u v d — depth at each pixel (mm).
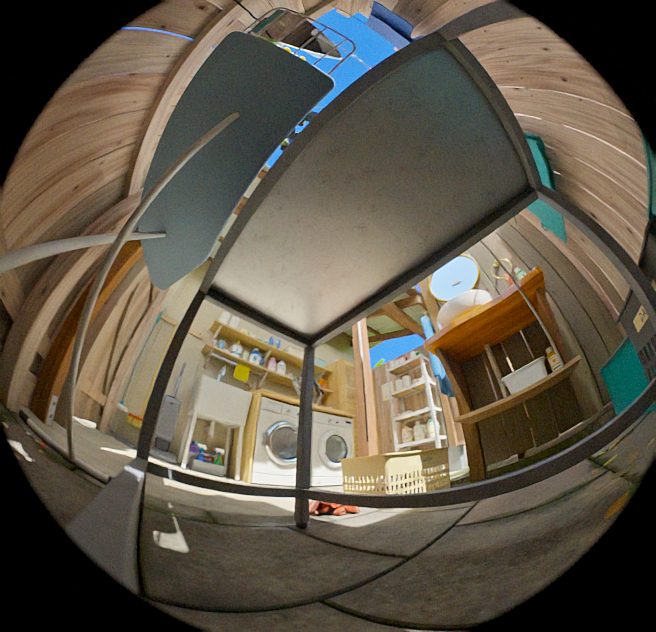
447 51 158
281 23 178
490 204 415
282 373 2736
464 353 1127
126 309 1125
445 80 216
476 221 456
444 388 1184
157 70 177
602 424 334
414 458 787
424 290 1742
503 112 219
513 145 287
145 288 1465
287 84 338
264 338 3055
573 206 235
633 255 205
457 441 2029
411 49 162
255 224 477
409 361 2866
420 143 334
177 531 166
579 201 442
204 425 1827
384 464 725
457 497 220
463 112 264
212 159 476
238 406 1740
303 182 407
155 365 1762
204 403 1534
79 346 215
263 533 302
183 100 308
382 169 385
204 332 2419
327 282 618
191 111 345
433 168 372
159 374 391
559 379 620
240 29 231
